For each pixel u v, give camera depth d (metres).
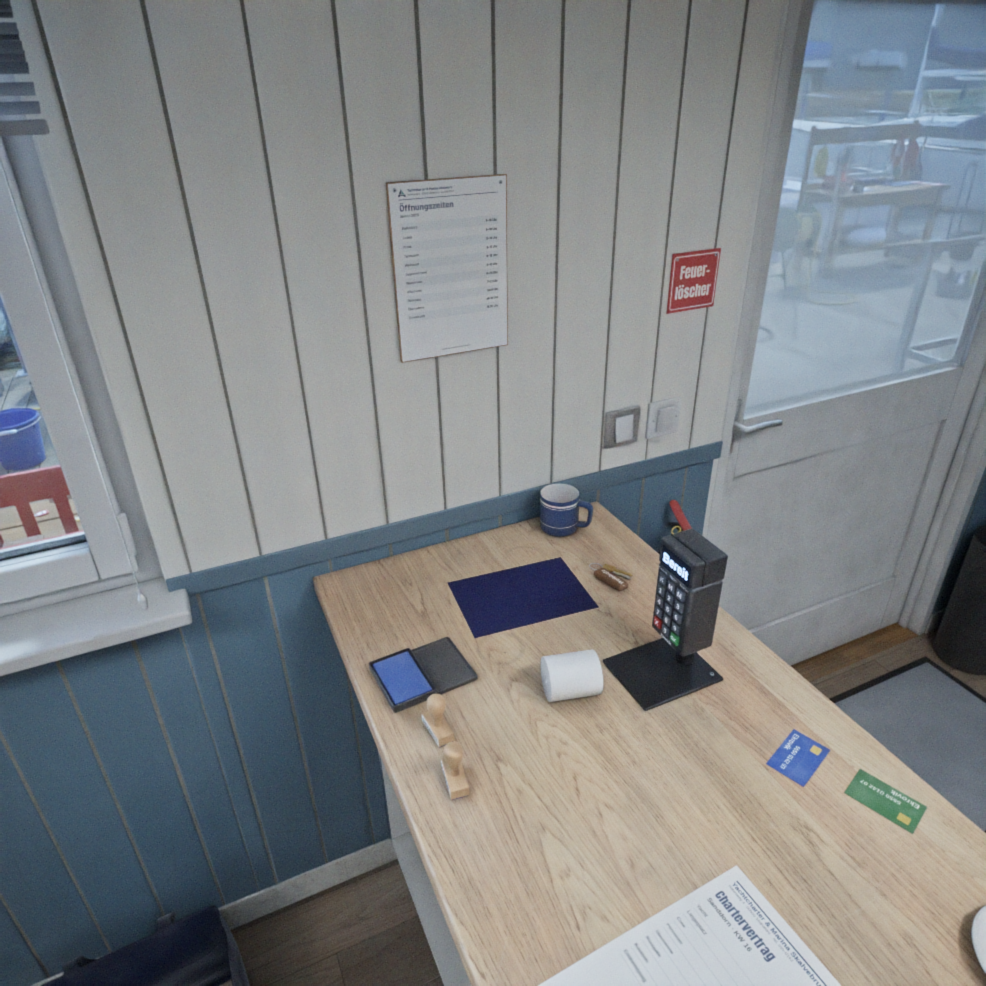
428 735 1.047
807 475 2.059
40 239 1.011
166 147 0.989
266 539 1.318
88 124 0.942
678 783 0.967
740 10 1.253
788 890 0.837
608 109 1.231
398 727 1.061
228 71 0.980
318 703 1.545
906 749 2.150
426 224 1.178
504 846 0.893
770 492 2.022
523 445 1.471
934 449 2.263
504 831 0.910
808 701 1.090
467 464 1.433
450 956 1.571
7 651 1.148
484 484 1.473
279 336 1.166
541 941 0.793
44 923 1.496
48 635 1.180
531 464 1.501
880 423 2.073
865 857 0.871
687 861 0.871
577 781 0.973
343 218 1.127
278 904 1.767
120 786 1.425
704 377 1.599
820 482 2.099
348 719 1.602
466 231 1.211
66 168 0.952
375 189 1.128
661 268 1.422
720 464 1.747
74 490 1.160
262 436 1.228
